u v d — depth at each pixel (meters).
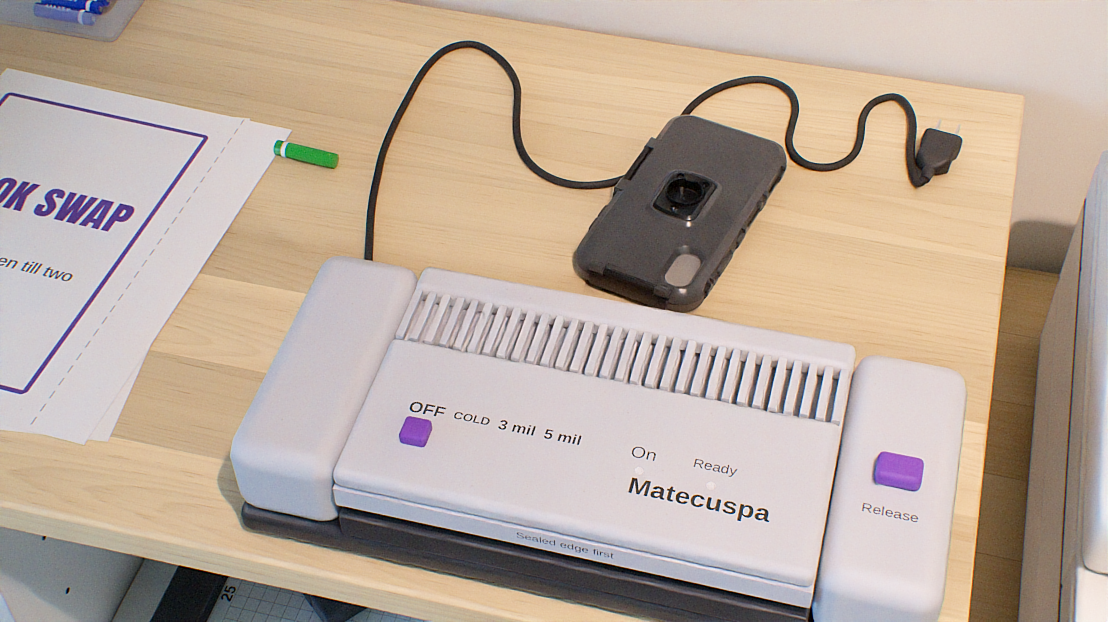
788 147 1.044
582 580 0.793
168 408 0.910
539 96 1.091
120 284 0.976
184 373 0.928
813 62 1.123
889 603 0.738
